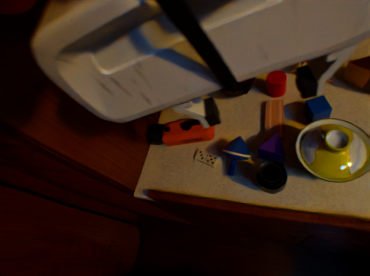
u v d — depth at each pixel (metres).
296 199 0.315
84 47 0.088
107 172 0.363
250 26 0.086
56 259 0.685
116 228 0.966
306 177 0.324
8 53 0.219
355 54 0.392
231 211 0.323
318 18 0.083
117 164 0.385
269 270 0.877
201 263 0.993
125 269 1.030
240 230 0.694
